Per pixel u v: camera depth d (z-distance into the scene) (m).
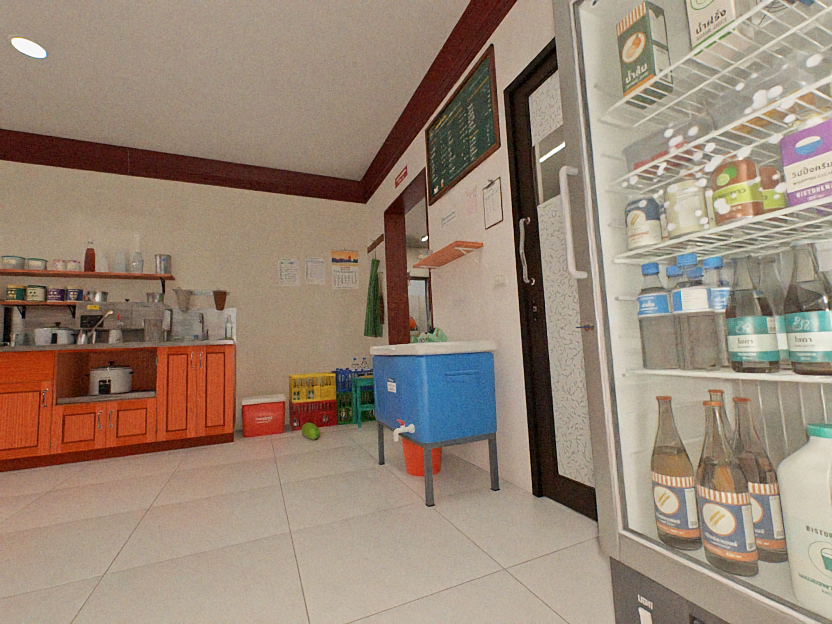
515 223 1.842
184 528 1.548
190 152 3.475
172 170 3.527
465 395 1.765
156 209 3.453
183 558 1.316
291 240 3.918
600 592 1.042
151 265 3.389
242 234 3.730
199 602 1.076
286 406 3.427
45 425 2.558
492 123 2.014
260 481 2.080
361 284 4.176
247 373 3.613
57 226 3.147
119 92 2.658
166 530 1.537
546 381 1.678
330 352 3.956
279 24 2.167
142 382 3.264
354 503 1.724
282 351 3.763
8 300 2.880
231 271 3.653
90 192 3.265
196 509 1.736
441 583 1.113
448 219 2.481
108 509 1.782
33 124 2.969
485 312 2.092
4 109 2.780
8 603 1.110
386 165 3.595
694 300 0.690
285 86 2.672
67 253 3.155
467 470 2.109
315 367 3.877
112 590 1.150
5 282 2.977
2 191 3.029
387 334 3.625
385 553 1.290
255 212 3.802
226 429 2.994
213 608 1.047
